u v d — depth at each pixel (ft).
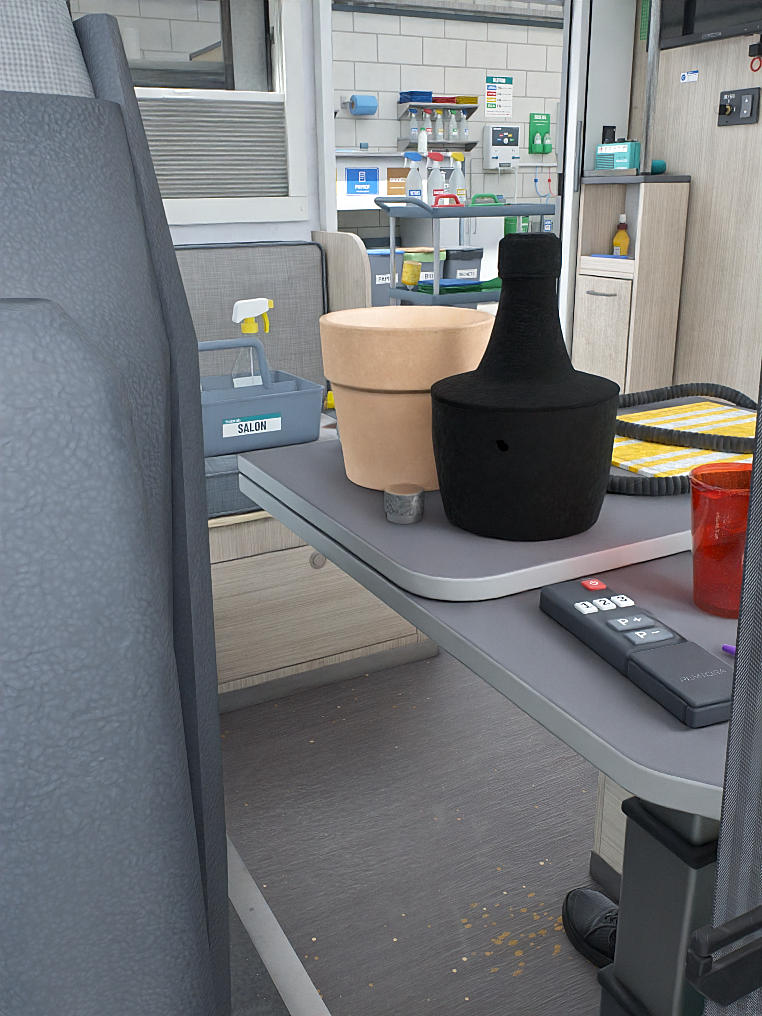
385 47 26.161
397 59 26.424
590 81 8.097
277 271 7.073
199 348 5.931
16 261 0.900
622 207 8.583
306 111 7.177
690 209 7.984
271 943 4.226
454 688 6.395
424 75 26.944
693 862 2.501
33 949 0.768
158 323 0.995
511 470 2.127
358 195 22.020
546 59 28.663
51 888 0.755
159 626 0.753
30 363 0.648
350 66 25.846
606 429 2.168
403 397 2.455
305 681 6.367
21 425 0.647
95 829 0.759
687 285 8.153
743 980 1.194
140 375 0.950
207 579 1.146
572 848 4.832
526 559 2.111
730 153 7.525
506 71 28.138
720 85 7.502
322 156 7.216
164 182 6.761
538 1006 3.903
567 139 8.340
